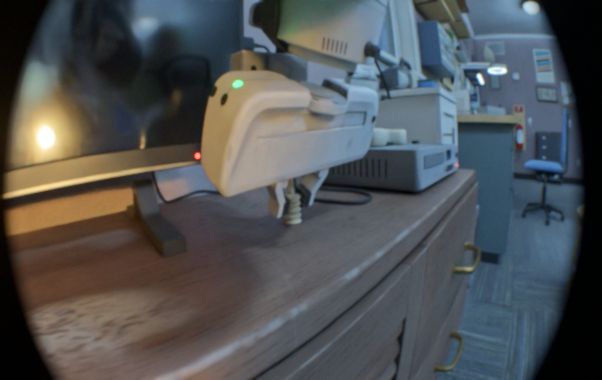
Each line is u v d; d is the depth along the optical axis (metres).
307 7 0.173
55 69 0.180
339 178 0.481
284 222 0.288
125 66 0.241
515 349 0.619
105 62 0.223
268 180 0.223
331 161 0.274
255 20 0.235
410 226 0.250
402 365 0.258
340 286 0.163
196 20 0.296
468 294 1.049
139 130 0.262
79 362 0.078
